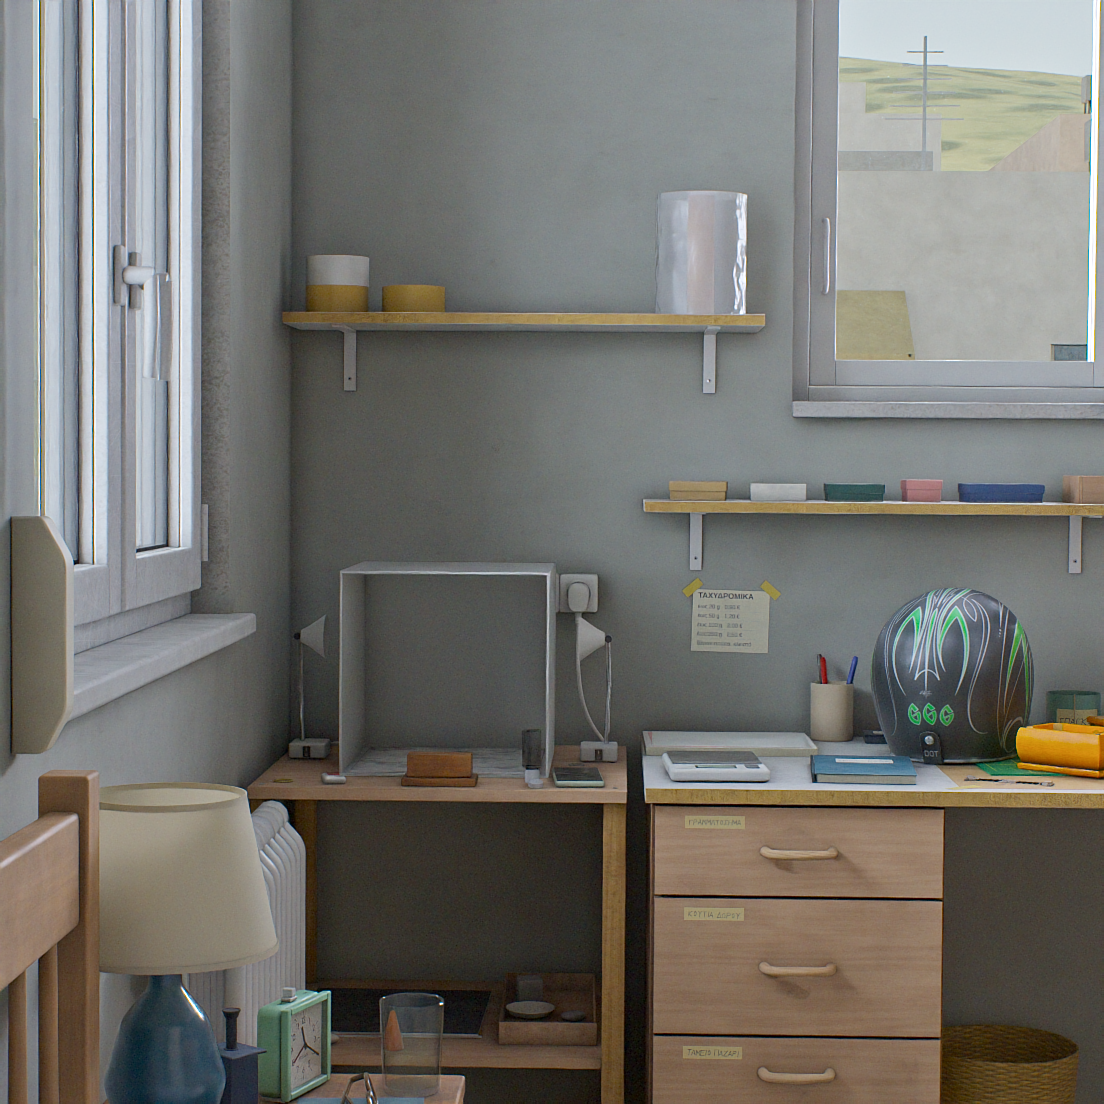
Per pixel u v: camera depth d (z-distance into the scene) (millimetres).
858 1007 3279
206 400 3290
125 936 2054
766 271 3876
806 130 3956
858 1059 3282
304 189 3893
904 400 3969
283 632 3837
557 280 3887
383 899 3937
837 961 3278
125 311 2752
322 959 3944
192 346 3188
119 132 2706
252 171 3475
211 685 3162
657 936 3284
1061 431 3872
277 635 3770
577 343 3890
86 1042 1987
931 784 3318
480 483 3904
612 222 3880
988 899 3907
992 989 3913
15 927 1768
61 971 1984
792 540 3893
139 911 2057
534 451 3899
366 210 3892
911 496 3741
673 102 3870
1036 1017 3913
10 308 2106
